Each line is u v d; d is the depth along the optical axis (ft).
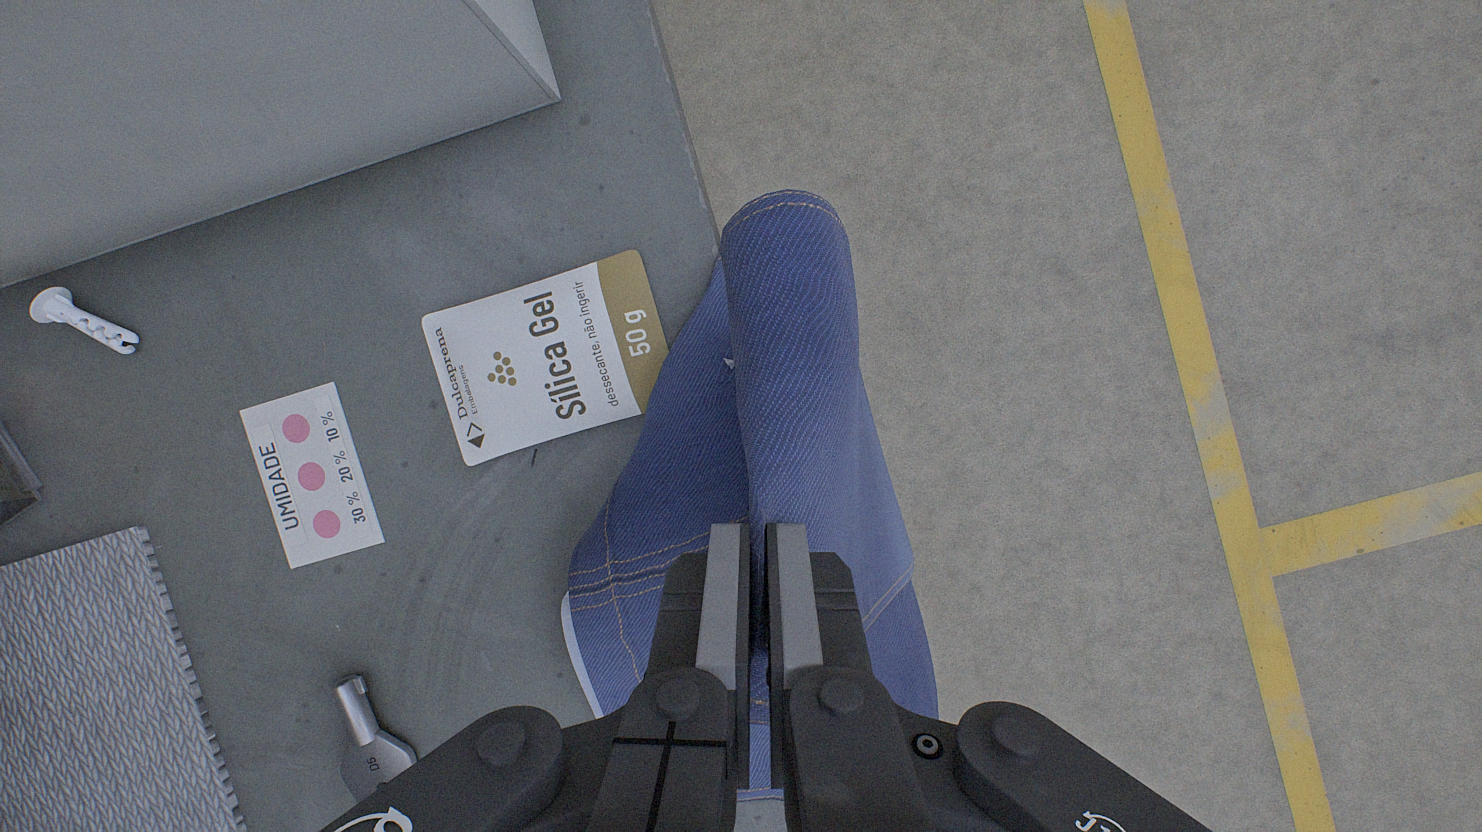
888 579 0.822
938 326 3.574
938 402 3.600
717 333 0.984
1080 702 3.659
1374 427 3.472
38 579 1.107
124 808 1.125
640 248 1.024
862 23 3.495
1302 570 3.542
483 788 0.225
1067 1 3.427
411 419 1.064
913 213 3.543
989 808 0.230
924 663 0.902
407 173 1.038
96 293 1.082
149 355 1.084
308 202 1.051
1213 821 3.658
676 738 0.243
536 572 1.068
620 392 1.004
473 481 1.065
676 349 0.975
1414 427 3.460
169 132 0.819
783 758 0.293
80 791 1.128
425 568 1.079
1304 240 3.433
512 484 1.061
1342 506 3.508
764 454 0.407
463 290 1.045
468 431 1.050
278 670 1.106
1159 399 3.529
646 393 1.014
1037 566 3.625
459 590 1.078
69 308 1.051
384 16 0.729
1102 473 3.572
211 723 1.119
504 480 1.061
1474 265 3.391
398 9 0.725
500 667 1.082
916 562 3.664
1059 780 0.227
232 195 1.010
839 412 0.479
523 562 1.068
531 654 1.078
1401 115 3.366
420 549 1.077
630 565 0.964
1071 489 3.587
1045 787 0.224
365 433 1.070
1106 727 3.660
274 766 1.118
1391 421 3.465
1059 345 3.542
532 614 1.073
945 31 3.473
